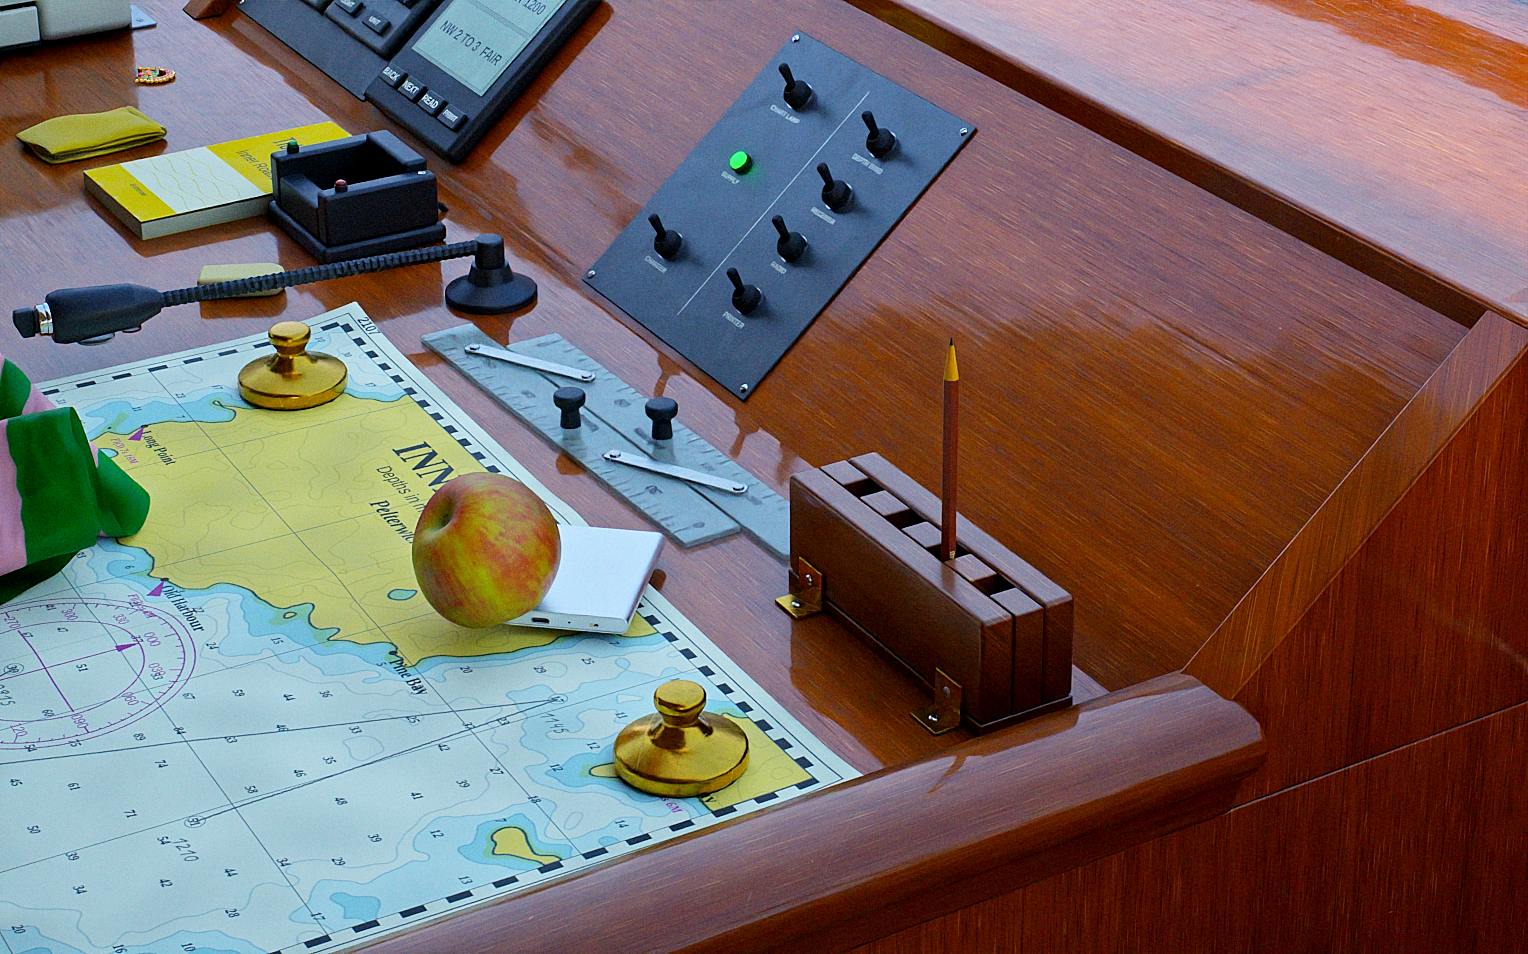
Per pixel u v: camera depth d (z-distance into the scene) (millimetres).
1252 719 1404
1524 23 1781
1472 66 1729
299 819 1373
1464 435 1435
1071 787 1353
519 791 1395
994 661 1423
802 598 1553
